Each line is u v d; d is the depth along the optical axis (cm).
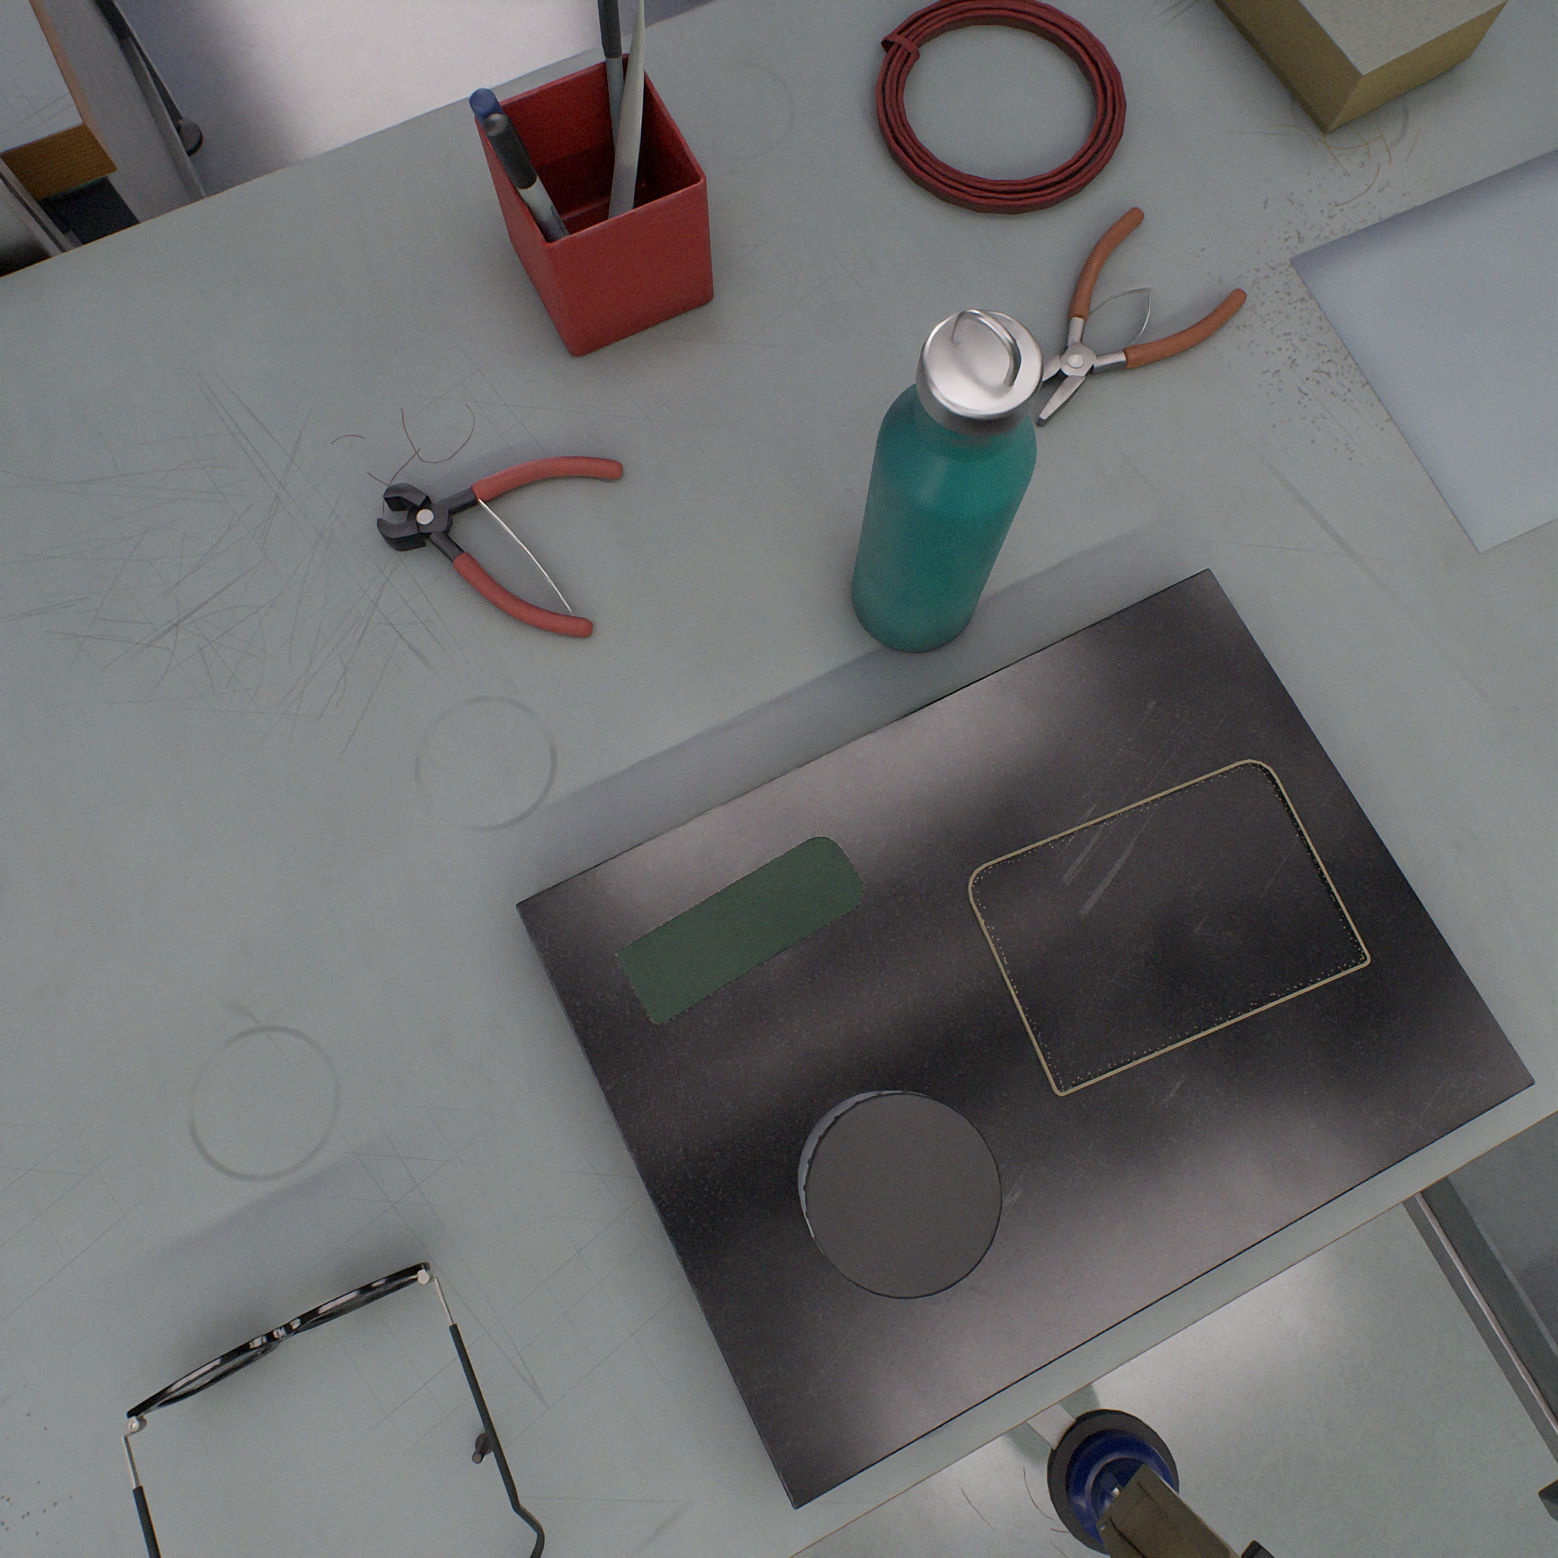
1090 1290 55.0
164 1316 56.5
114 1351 56.1
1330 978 58.5
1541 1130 80.6
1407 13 70.7
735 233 71.7
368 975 60.6
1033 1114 56.9
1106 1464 108.1
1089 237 72.3
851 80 74.6
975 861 59.8
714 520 67.2
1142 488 68.3
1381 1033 58.2
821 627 65.8
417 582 65.8
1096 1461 108.6
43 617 64.8
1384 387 70.2
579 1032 57.3
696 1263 54.9
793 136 73.5
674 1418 56.0
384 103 163.9
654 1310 57.1
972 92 74.6
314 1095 59.1
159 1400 52.1
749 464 68.1
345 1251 57.4
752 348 69.9
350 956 60.8
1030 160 73.5
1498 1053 58.1
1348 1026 58.2
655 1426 55.9
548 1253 57.6
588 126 66.2
